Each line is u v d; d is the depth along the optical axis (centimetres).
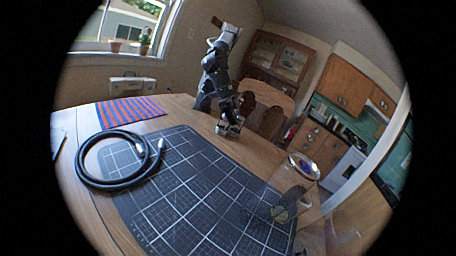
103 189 11.5
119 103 33.4
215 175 27.1
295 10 113.1
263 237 16.9
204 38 111.8
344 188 57.7
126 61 60.0
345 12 61.0
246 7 124.3
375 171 38.3
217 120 54.5
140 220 12.1
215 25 109.4
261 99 82.7
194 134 37.9
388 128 36.8
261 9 149.7
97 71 44.7
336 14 73.6
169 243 11.4
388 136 35.5
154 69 86.9
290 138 186.2
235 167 32.1
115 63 53.2
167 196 17.9
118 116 28.0
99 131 19.4
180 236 13.0
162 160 24.1
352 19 62.5
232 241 15.0
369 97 117.7
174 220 14.9
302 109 206.8
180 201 18.3
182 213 16.5
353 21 64.0
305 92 195.9
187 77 128.0
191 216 16.7
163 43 79.4
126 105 34.4
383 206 22.5
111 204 11.3
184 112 48.8
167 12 66.1
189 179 23.2
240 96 88.6
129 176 16.2
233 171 30.5
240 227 17.8
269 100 80.7
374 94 110.5
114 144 20.3
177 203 17.7
